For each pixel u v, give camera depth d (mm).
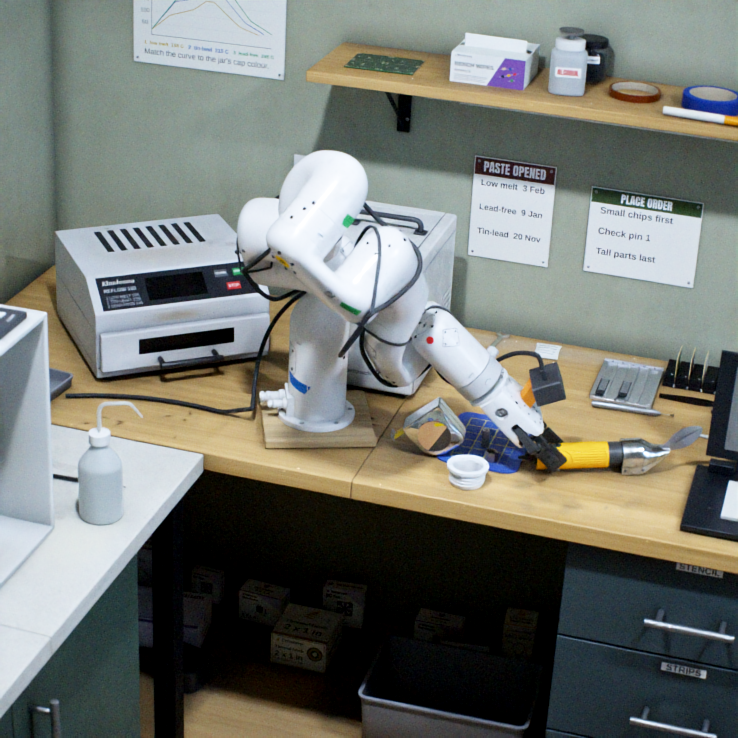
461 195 3106
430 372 3006
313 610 3387
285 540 3527
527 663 3154
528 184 3055
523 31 2948
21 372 2379
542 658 3390
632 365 3051
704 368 2967
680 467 2733
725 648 2595
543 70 2943
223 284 2951
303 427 2752
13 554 2399
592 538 2559
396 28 3015
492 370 2602
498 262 3136
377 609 3526
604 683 2686
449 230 2964
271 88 3134
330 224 2361
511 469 2696
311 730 3152
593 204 3032
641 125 2736
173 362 2892
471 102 2807
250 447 2730
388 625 3472
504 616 3440
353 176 2373
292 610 3383
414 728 3040
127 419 2797
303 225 2351
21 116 3162
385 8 3006
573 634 2667
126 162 3286
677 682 2645
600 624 2645
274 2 3061
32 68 3171
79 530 2480
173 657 2825
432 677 3218
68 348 3029
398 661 3226
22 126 3173
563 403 2920
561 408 2903
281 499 3489
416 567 3456
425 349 2573
